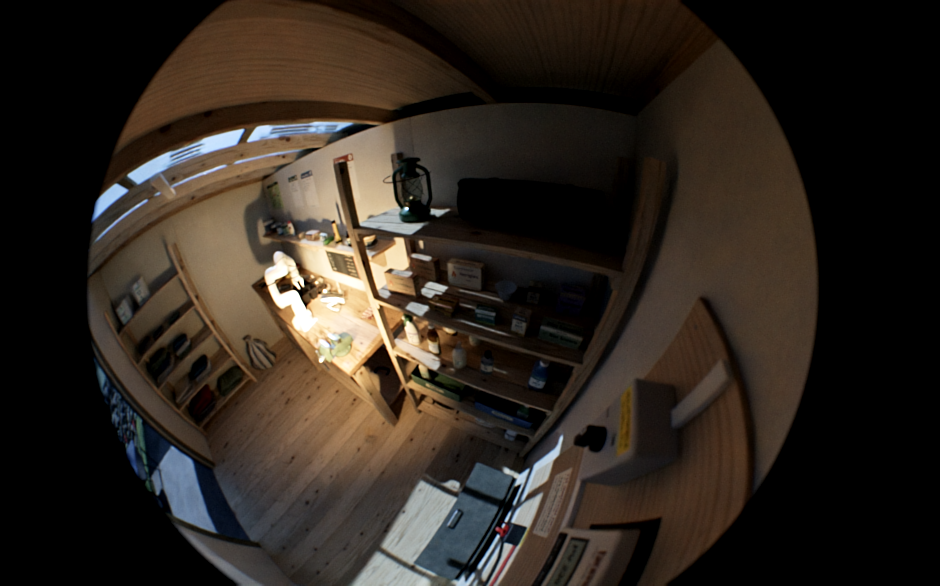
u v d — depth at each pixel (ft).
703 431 0.274
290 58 0.691
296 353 7.346
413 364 6.263
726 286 0.391
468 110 2.153
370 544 2.341
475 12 0.602
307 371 6.644
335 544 2.120
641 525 0.240
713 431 0.226
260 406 5.121
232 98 0.744
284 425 4.750
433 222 2.403
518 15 0.581
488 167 2.488
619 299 1.427
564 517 0.850
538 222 1.834
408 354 3.729
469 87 1.554
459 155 2.562
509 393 2.967
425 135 2.587
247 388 5.617
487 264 3.298
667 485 0.288
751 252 0.237
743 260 0.286
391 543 2.450
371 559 1.978
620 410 0.670
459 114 2.229
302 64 0.845
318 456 4.158
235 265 5.652
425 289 3.285
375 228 2.423
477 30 0.814
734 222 0.325
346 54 0.934
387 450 4.563
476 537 2.130
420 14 0.612
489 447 4.568
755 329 0.196
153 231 2.092
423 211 2.454
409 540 2.566
